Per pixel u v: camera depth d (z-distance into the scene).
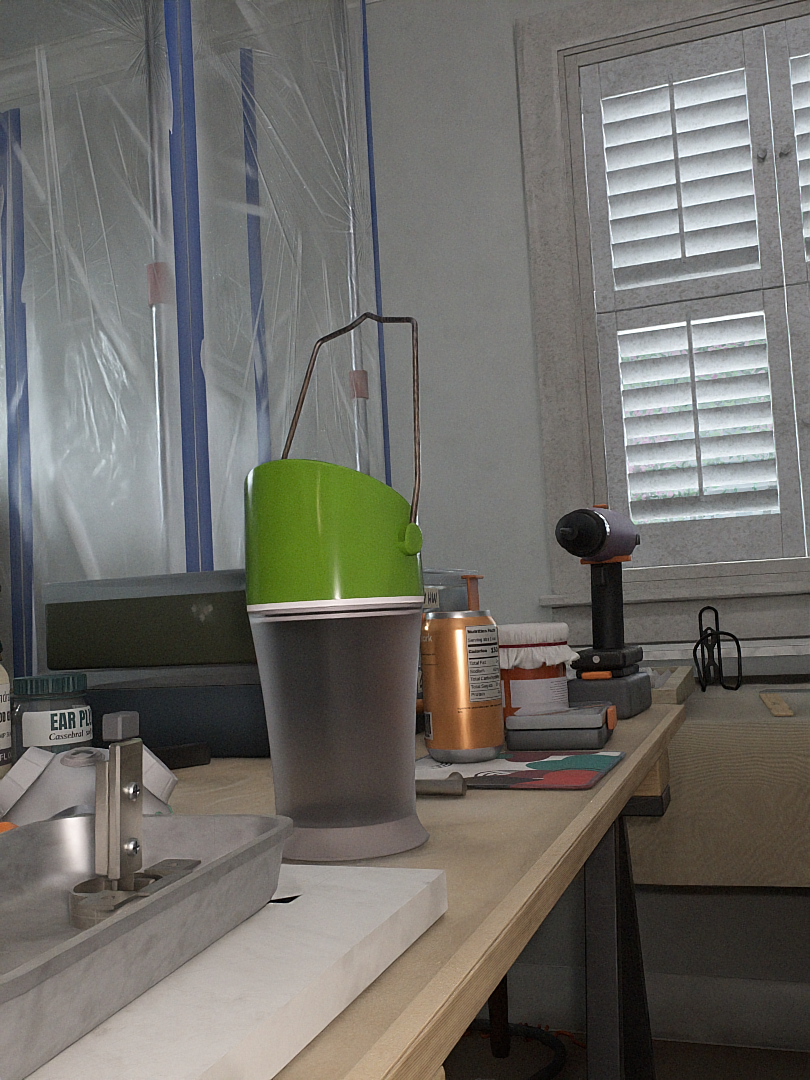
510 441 2.371
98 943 0.264
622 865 1.024
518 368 2.372
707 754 1.323
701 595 2.164
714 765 1.316
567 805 0.654
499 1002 2.139
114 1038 0.272
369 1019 0.324
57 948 0.253
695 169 2.275
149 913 0.289
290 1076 0.287
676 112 2.277
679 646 2.020
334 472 0.534
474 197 2.428
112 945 0.277
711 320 2.257
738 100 2.234
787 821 1.281
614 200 2.318
